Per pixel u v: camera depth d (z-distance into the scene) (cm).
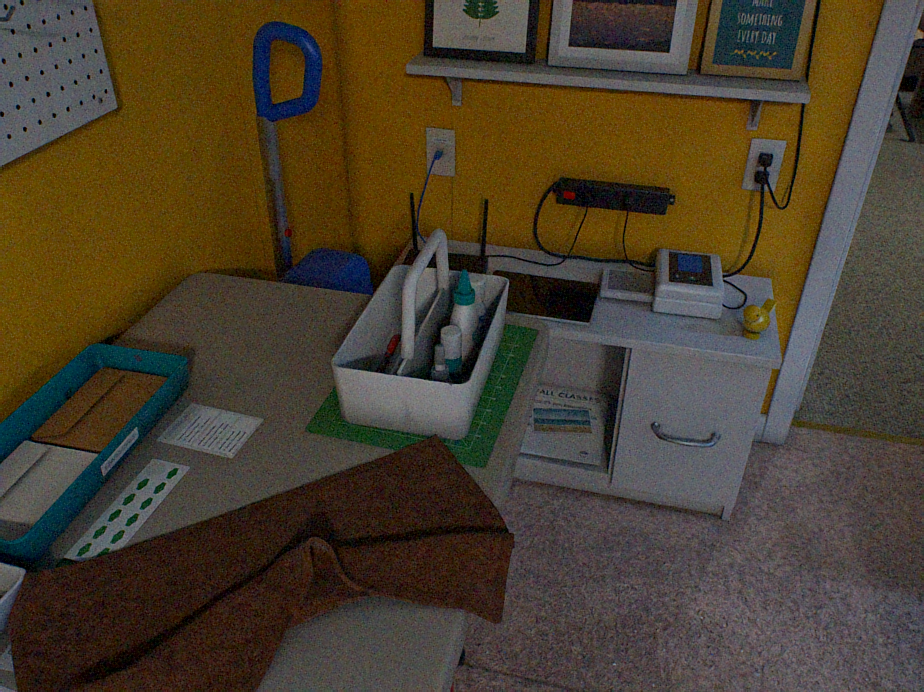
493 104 177.3
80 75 98.1
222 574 77.9
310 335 114.1
